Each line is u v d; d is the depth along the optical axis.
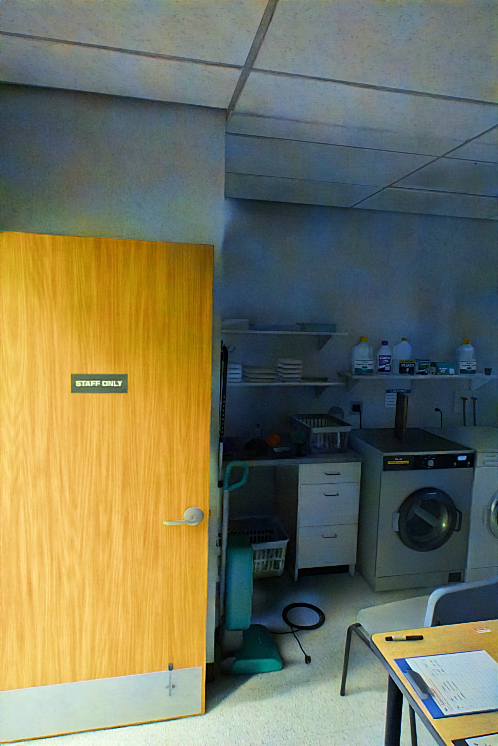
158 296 1.923
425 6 1.381
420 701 1.320
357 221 3.789
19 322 1.826
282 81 1.830
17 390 1.851
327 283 3.793
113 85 1.899
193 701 2.145
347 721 2.161
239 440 3.643
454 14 1.412
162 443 1.991
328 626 2.840
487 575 3.377
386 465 3.108
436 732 1.223
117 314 1.898
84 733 2.060
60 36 1.580
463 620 1.839
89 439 1.927
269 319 3.726
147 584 2.043
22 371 1.847
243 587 2.423
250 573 2.429
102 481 1.956
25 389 1.856
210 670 2.371
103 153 2.017
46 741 2.016
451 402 4.144
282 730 2.103
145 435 1.973
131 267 1.889
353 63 1.690
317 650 2.628
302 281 3.748
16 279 1.807
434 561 3.270
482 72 1.726
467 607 1.827
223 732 2.084
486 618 1.884
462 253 4.011
